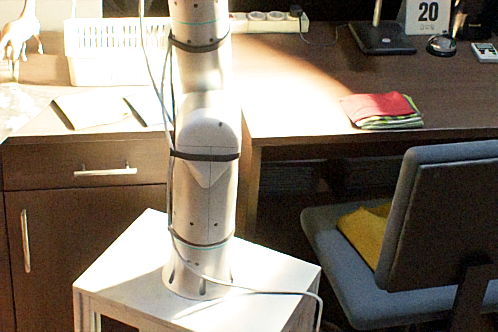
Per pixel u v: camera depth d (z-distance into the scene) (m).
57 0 2.379
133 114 2.089
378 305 2.028
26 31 2.166
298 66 2.367
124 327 2.366
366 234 2.175
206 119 1.640
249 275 1.939
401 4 2.586
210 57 1.664
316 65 2.379
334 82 2.308
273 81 2.290
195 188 1.732
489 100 2.287
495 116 2.221
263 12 2.636
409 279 1.902
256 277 1.935
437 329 2.082
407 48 2.459
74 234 2.172
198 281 1.851
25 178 2.060
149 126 2.050
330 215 2.293
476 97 2.296
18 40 2.134
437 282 1.932
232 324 1.812
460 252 1.889
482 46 2.508
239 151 1.684
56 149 2.034
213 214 1.767
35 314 2.286
